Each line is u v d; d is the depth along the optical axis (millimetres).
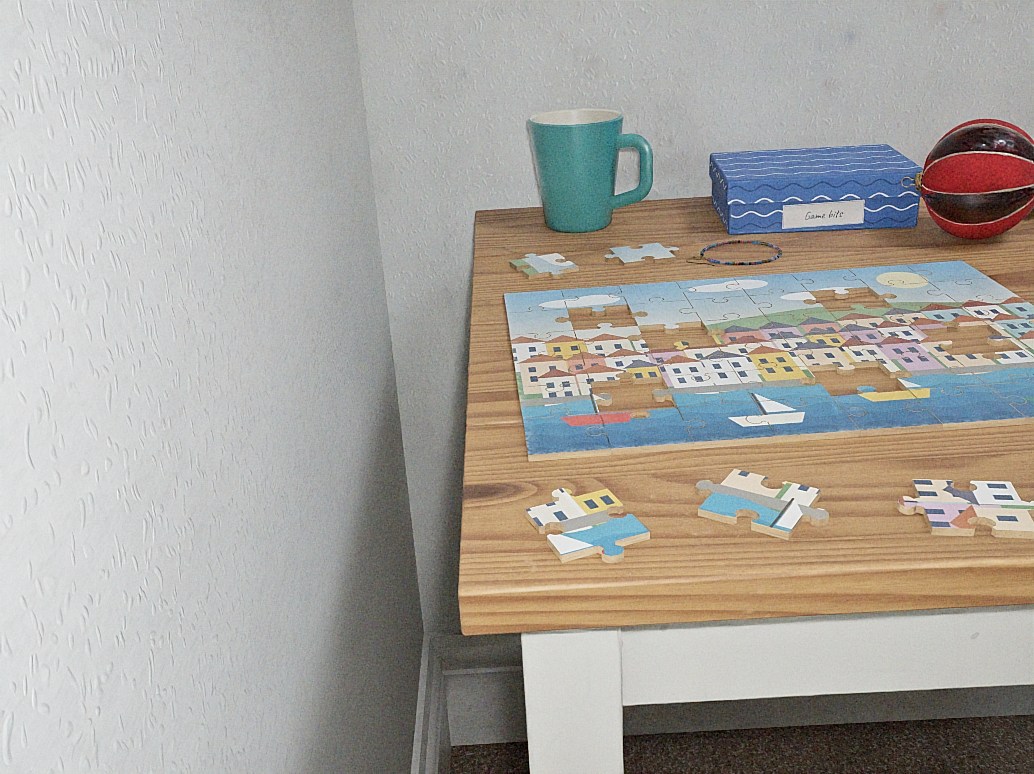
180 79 440
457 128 1044
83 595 314
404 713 1063
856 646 510
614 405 606
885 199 897
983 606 453
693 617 451
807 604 450
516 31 1007
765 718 1348
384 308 1094
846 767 1287
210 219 470
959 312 702
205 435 443
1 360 272
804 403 586
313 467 669
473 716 1334
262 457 538
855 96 1042
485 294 804
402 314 1126
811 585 445
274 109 618
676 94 1036
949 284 754
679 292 772
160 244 401
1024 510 472
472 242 1094
